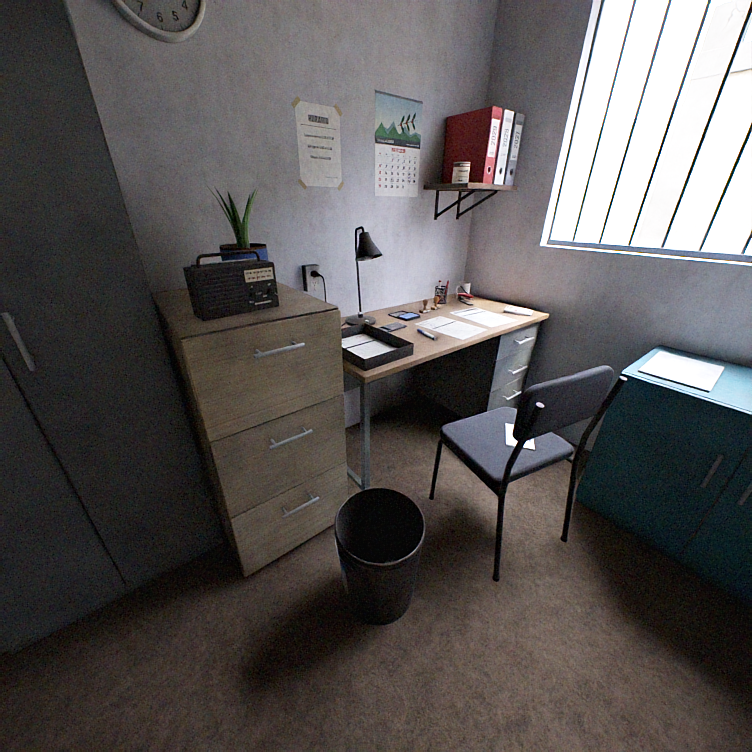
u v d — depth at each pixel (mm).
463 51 1699
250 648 1086
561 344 1933
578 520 1537
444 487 1711
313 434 1196
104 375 916
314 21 1264
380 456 1919
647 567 1338
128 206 1129
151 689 993
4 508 886
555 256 1831
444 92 1717
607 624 1155
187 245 1273
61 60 678
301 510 1300
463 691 993
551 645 1099
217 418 950
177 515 1202
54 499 949
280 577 1293
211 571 1313
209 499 1259
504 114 1628
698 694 991
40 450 889
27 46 647
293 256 1541
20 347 762
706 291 1399
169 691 989
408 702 971
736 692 995
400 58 1515
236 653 1074
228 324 920
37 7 638
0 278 734
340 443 1299
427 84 1643
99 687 996
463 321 1759
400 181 1746
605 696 985
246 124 1249
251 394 989
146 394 997
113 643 1096
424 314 1867
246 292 993
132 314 905
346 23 1332
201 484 1216
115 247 834
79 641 1101
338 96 1412
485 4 1680
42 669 1034
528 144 1786
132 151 1087
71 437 921
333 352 1119
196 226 1268
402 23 1465
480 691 994
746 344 1348
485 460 1253
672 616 1179
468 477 1775
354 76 1422
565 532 1421
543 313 1899
